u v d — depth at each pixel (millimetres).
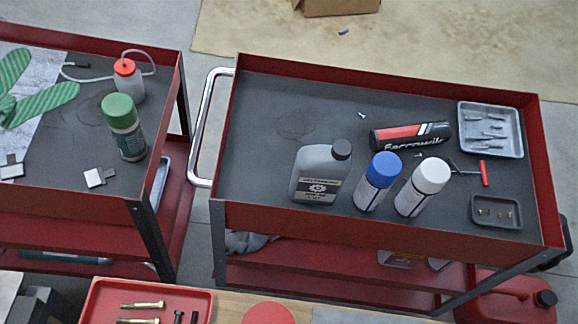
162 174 1638
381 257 1528
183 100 1484
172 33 2468
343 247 1579
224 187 1188
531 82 2520
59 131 1218
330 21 2598
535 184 1270
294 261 1542
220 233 1286
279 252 1552
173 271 1682
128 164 1193
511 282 1798
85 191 1152
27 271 1729
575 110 2467
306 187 1104
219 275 1643
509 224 1210
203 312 1136
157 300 1140
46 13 2446
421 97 1372
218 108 2286
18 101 1243
